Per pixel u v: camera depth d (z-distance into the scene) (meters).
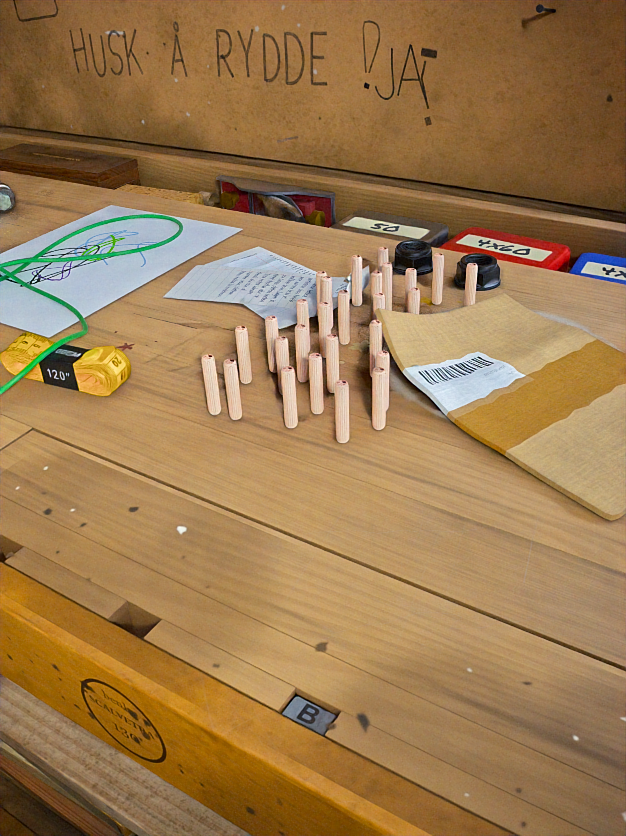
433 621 0.344
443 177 0.852
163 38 0.956
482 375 0.501
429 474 0.432
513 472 0.430
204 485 0.431
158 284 0.660
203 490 0.427
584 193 0.778
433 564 0.374
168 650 0.336
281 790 0.296
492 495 0.414
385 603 0.354
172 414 0.492
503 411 0.471
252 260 0.691
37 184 0.922
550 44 0.723
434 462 0.440
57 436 0.476
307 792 0.285
